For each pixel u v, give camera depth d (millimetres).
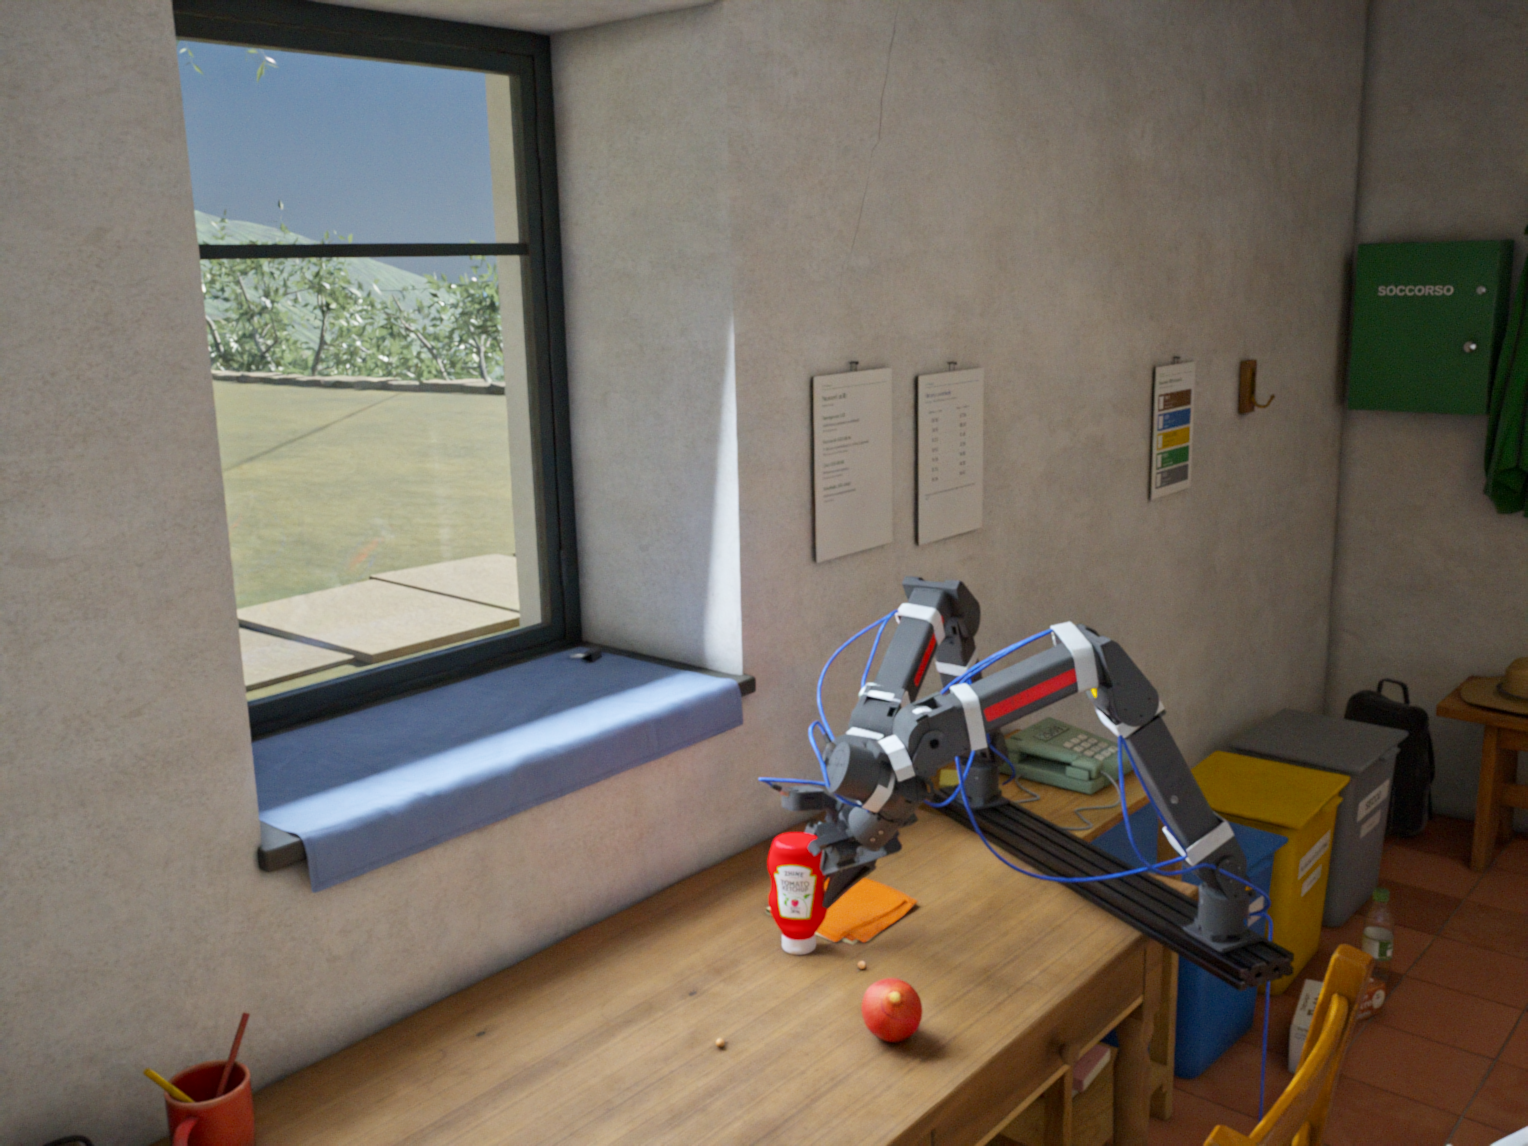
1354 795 3351
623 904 1997
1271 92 3412
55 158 1292
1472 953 3308
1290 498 3842
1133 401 3039
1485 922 3458
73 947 1393
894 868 2088
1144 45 2883
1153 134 2960
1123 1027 2024
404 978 1713
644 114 2071
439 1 1888
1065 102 2671
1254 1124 2678
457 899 1761
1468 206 3794
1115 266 2904
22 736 1332
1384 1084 2796
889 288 2312
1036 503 2766
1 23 1244
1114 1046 2930
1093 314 2855
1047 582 2840
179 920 1477
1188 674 3450
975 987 1739
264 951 1559
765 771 2211
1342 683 4247
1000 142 2513
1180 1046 2815
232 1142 1395
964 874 2061
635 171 2103
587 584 2343
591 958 1838
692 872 2105
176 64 1374
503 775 1770
